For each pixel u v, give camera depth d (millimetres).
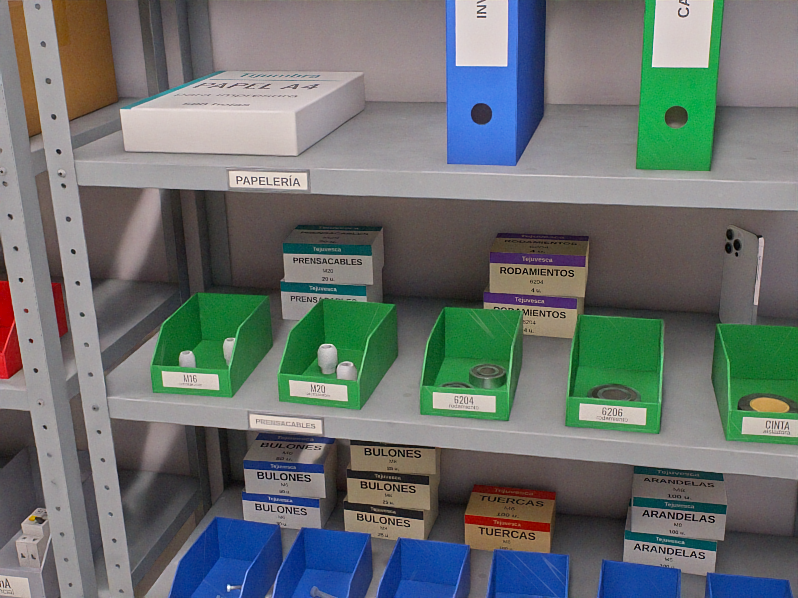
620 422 1177
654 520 1508
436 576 1505
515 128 1101
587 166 1104
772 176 1044
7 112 1190
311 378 1250
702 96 1047
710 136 1059
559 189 1077
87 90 1466
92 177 1196
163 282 1700
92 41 1475
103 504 1358
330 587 1508
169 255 1684
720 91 1408
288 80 1378
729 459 1139
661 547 1522
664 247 1500
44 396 1319
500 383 1287
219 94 1285
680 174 1062
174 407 1282
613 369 1329
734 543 1593
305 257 1487
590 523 1654
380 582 1399
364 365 1249
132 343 1520
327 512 1678
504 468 1686
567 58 1438
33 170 1247
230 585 1519
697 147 1065
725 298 1456
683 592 1483
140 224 1682
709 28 1023
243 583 1422
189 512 1753
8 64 1187
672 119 1091
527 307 1439
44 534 1575
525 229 1538
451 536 1629
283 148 1182
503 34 1070
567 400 1183
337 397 1249
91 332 1269
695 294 1513
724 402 1175
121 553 1380
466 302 1579
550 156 1153
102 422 1312
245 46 1538
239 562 1572
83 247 1229
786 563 1542
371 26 1485
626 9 1399
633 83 1430
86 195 1686
